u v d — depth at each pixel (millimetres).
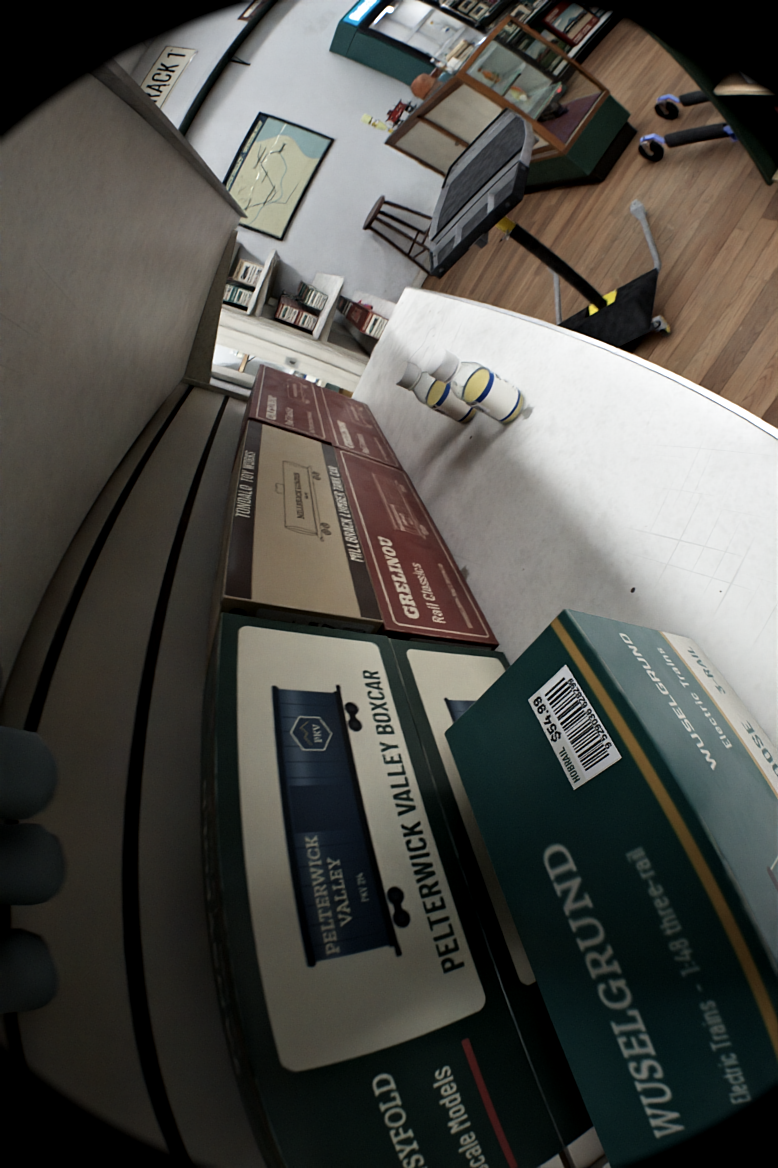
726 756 113
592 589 264
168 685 270
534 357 350
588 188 1444
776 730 149
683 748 102
